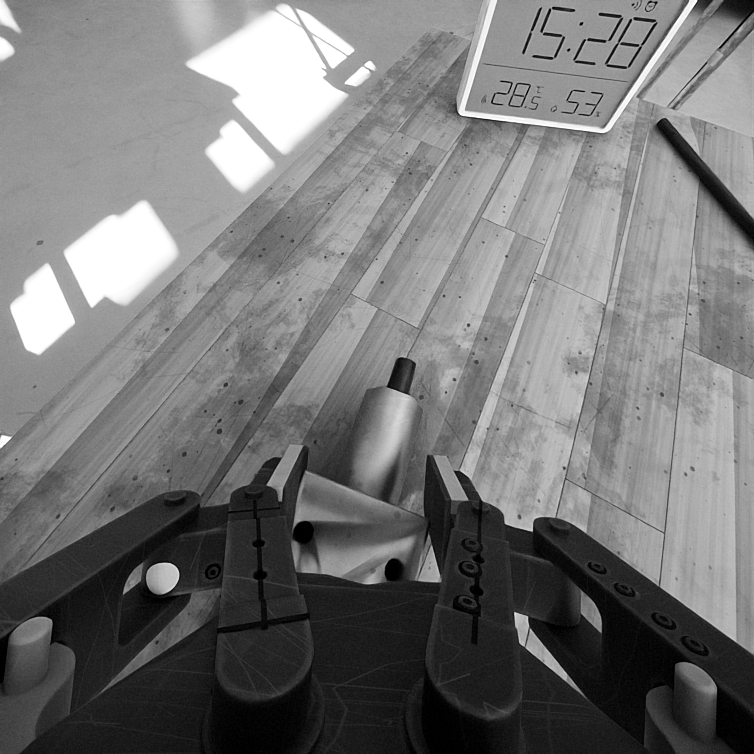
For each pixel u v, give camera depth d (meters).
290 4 2.195
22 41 1.803
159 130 1.552
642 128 0.325
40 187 1.349
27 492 0.157
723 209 0.279
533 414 0.189
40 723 0.054
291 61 1.888
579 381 0.200
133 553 0.078
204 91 1.709
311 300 0.213
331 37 2.037
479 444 0.180
